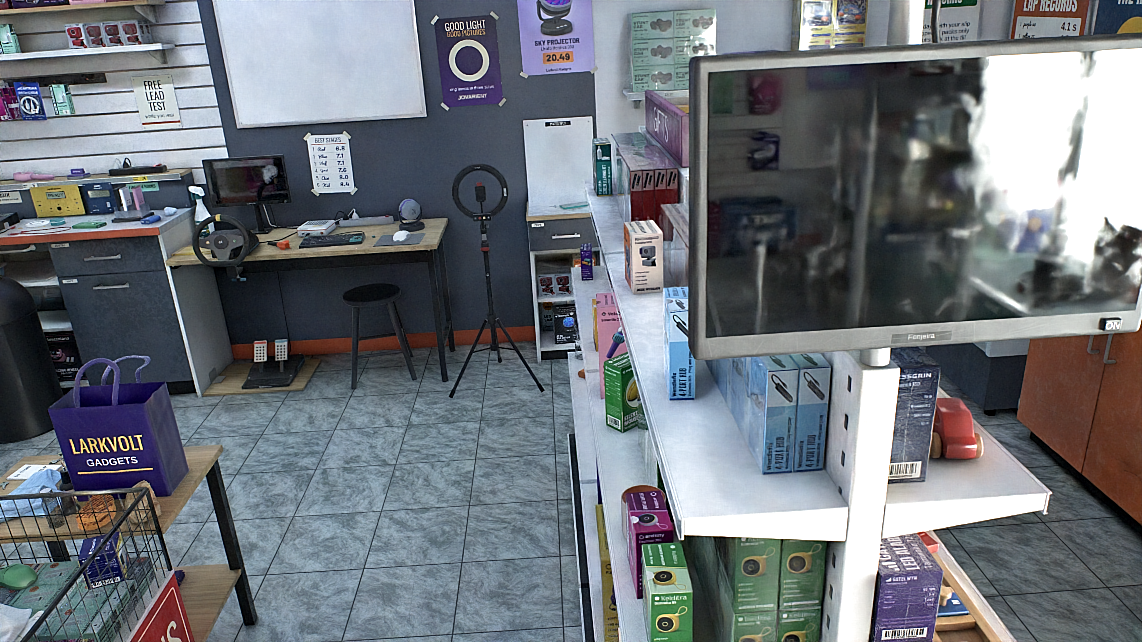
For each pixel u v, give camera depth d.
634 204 2.000
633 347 1.415
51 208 3.976
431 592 2.556
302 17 3.809
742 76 0.678
